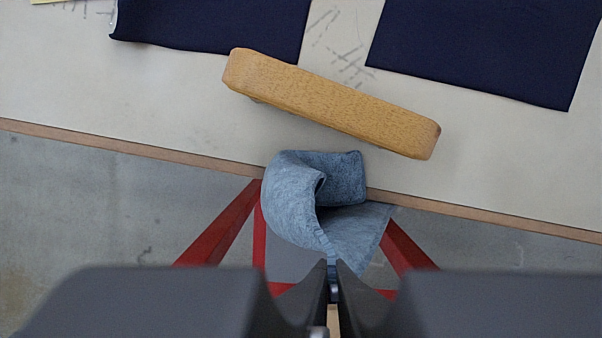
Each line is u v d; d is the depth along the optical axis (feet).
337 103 0.694
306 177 0.684
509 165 0.993
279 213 0.641
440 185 1.006
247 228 4.041
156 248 4.103
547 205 1.007
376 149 0.996
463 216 1.020
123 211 4.047
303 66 0.967
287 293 0.276
